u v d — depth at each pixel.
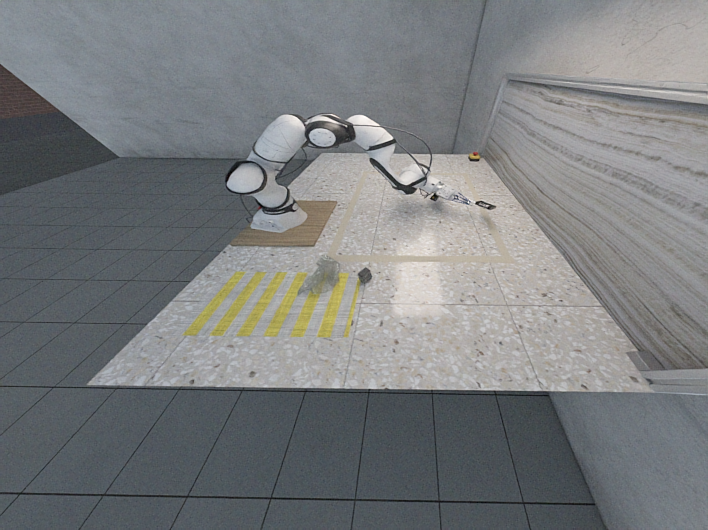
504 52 1.486
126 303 1.295
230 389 0.957
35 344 1.102
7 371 1.005
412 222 0.920
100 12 1.968
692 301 0.416
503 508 0.706
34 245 1.696
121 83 2.447
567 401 0.841
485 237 0.844
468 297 0.623
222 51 2.192
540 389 0.446
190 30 2.062
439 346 0.513
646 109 0.504
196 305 0.593
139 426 0.857
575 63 0.843
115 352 1.075
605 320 0.570
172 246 1.703
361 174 1.323
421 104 2.588
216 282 0.657
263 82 2.418
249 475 0.757
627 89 0.512
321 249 0.780
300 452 0.804
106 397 0.930
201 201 2.265
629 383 0.456
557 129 0.803
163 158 3.282
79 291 1.360
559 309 0.595
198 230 1.870
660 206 0.472
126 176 2.747
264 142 0.592
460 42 2.107
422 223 0.915
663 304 0.462
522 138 1.047
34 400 0.919
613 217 0.578
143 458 0.788
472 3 1.887
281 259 0.738
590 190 0.652
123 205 2.186
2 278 1.435
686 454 0.486
